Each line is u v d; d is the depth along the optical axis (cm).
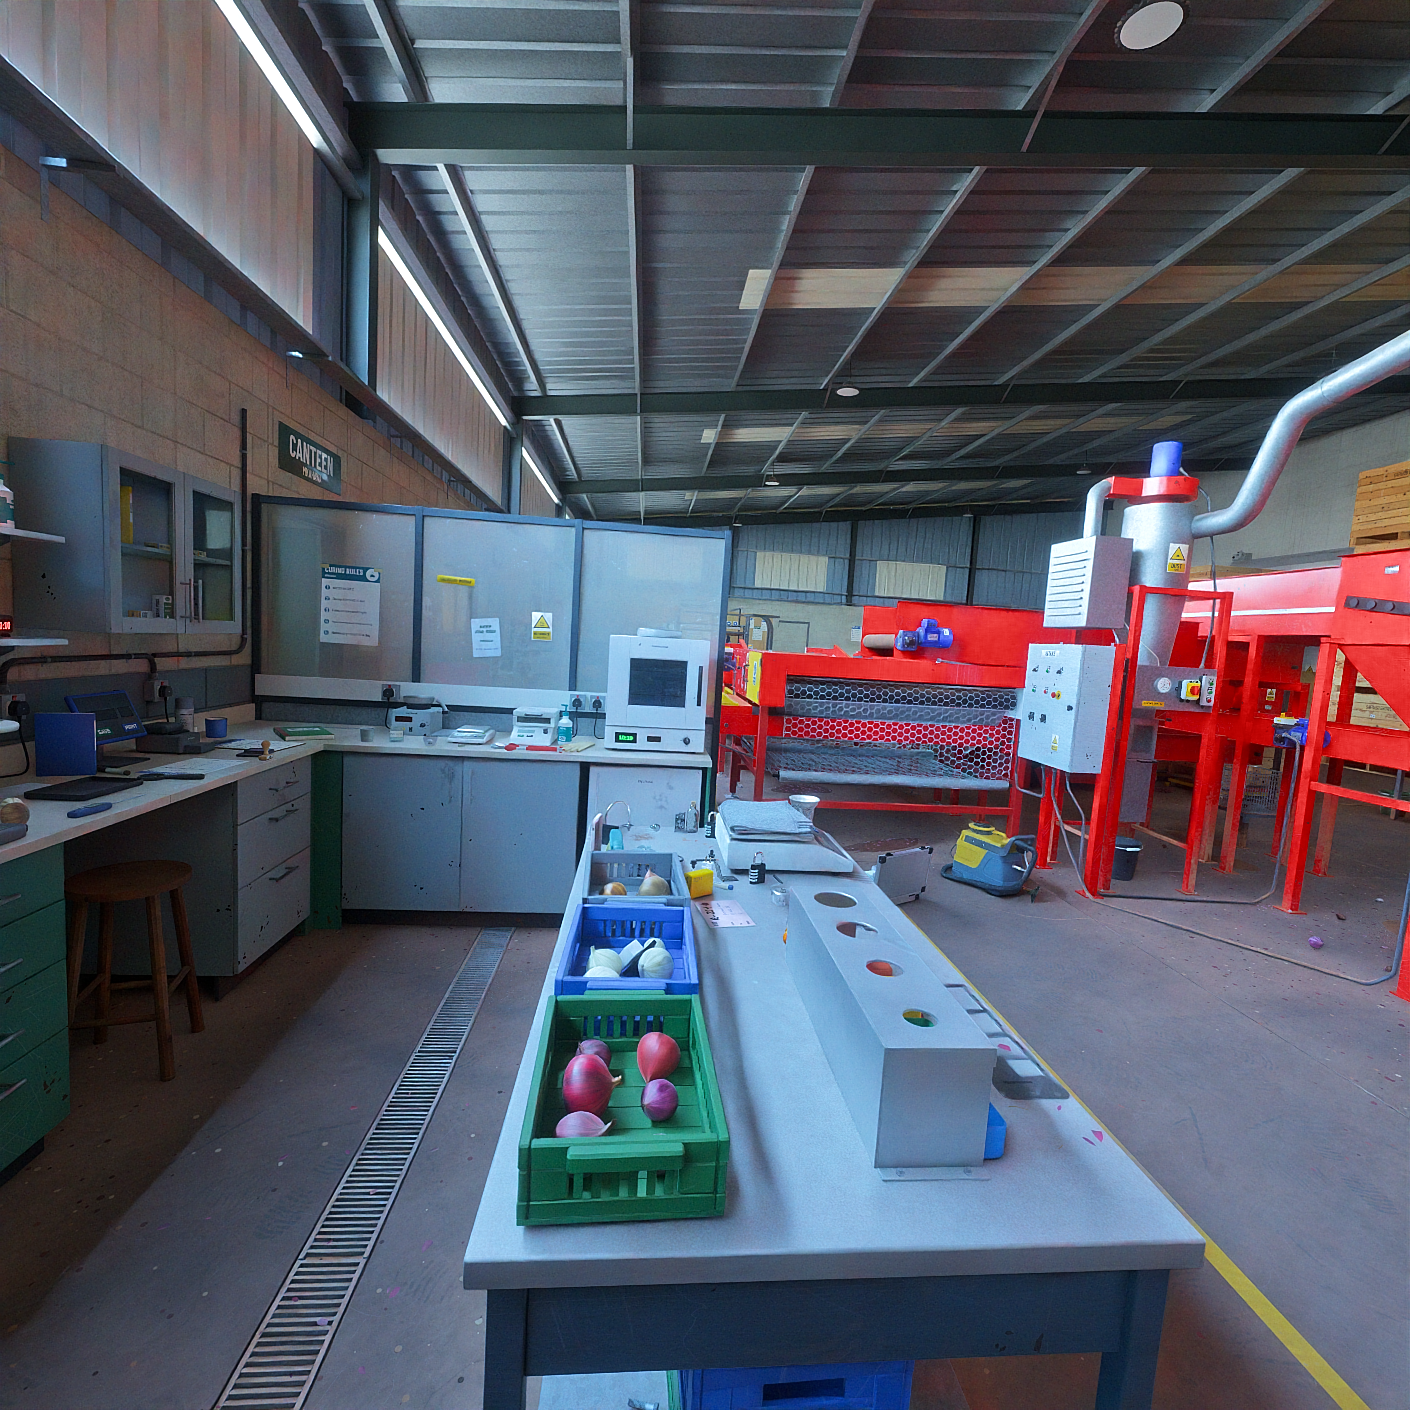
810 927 119.1
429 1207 176.4
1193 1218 188.3
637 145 493.2
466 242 664.1
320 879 326.6
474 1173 188.2
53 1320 143.0
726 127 497.6
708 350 949.7
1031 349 1011.9
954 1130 84.3
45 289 235.6
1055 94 515.8
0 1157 165.9
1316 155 533.3
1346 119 536.9
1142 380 1173.4
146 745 272.3
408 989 280.1
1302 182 641.3
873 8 438.7
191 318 309.5
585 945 134.1
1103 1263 75.3
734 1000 121.0
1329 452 1609.5
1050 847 514.3
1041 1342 79.4
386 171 542.6
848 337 932.0
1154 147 527.5
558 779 331.9
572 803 333.7
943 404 1110.4
